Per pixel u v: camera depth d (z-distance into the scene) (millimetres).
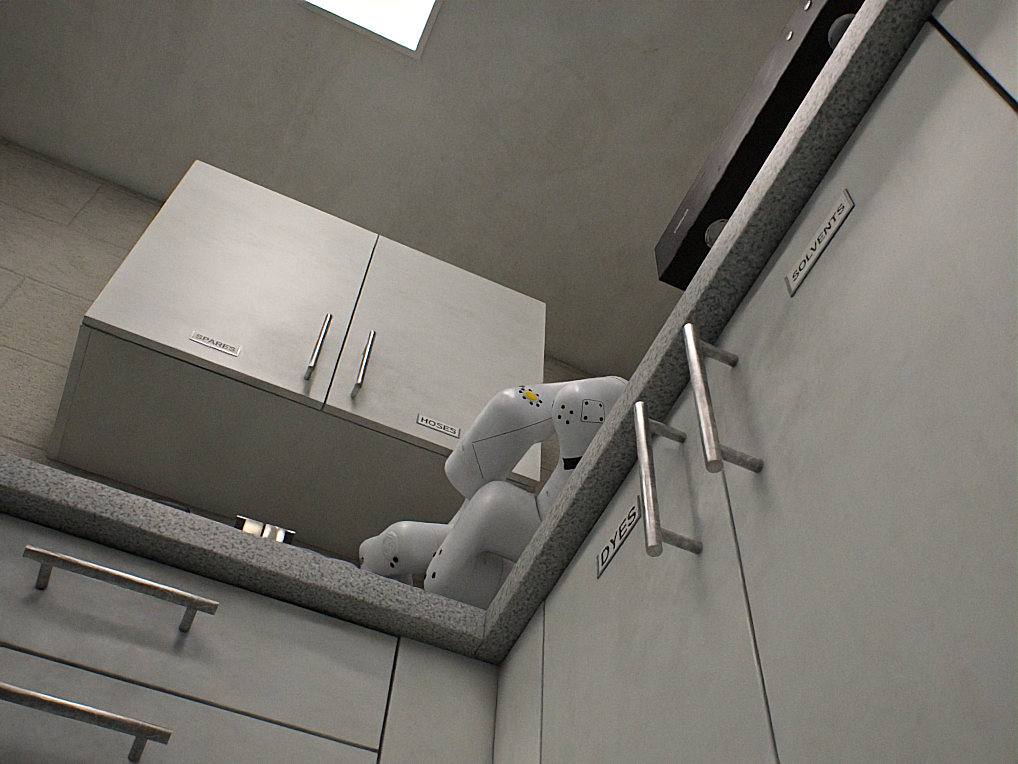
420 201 2601
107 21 2353
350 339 1954
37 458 1837
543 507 1435
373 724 987
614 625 856
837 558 589
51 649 901
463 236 2655
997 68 622
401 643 1075
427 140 2513
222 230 2038
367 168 2552
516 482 1884
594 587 931
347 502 1906
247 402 1781
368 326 2011
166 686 922
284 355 1832
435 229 2644
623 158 2540
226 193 2145
